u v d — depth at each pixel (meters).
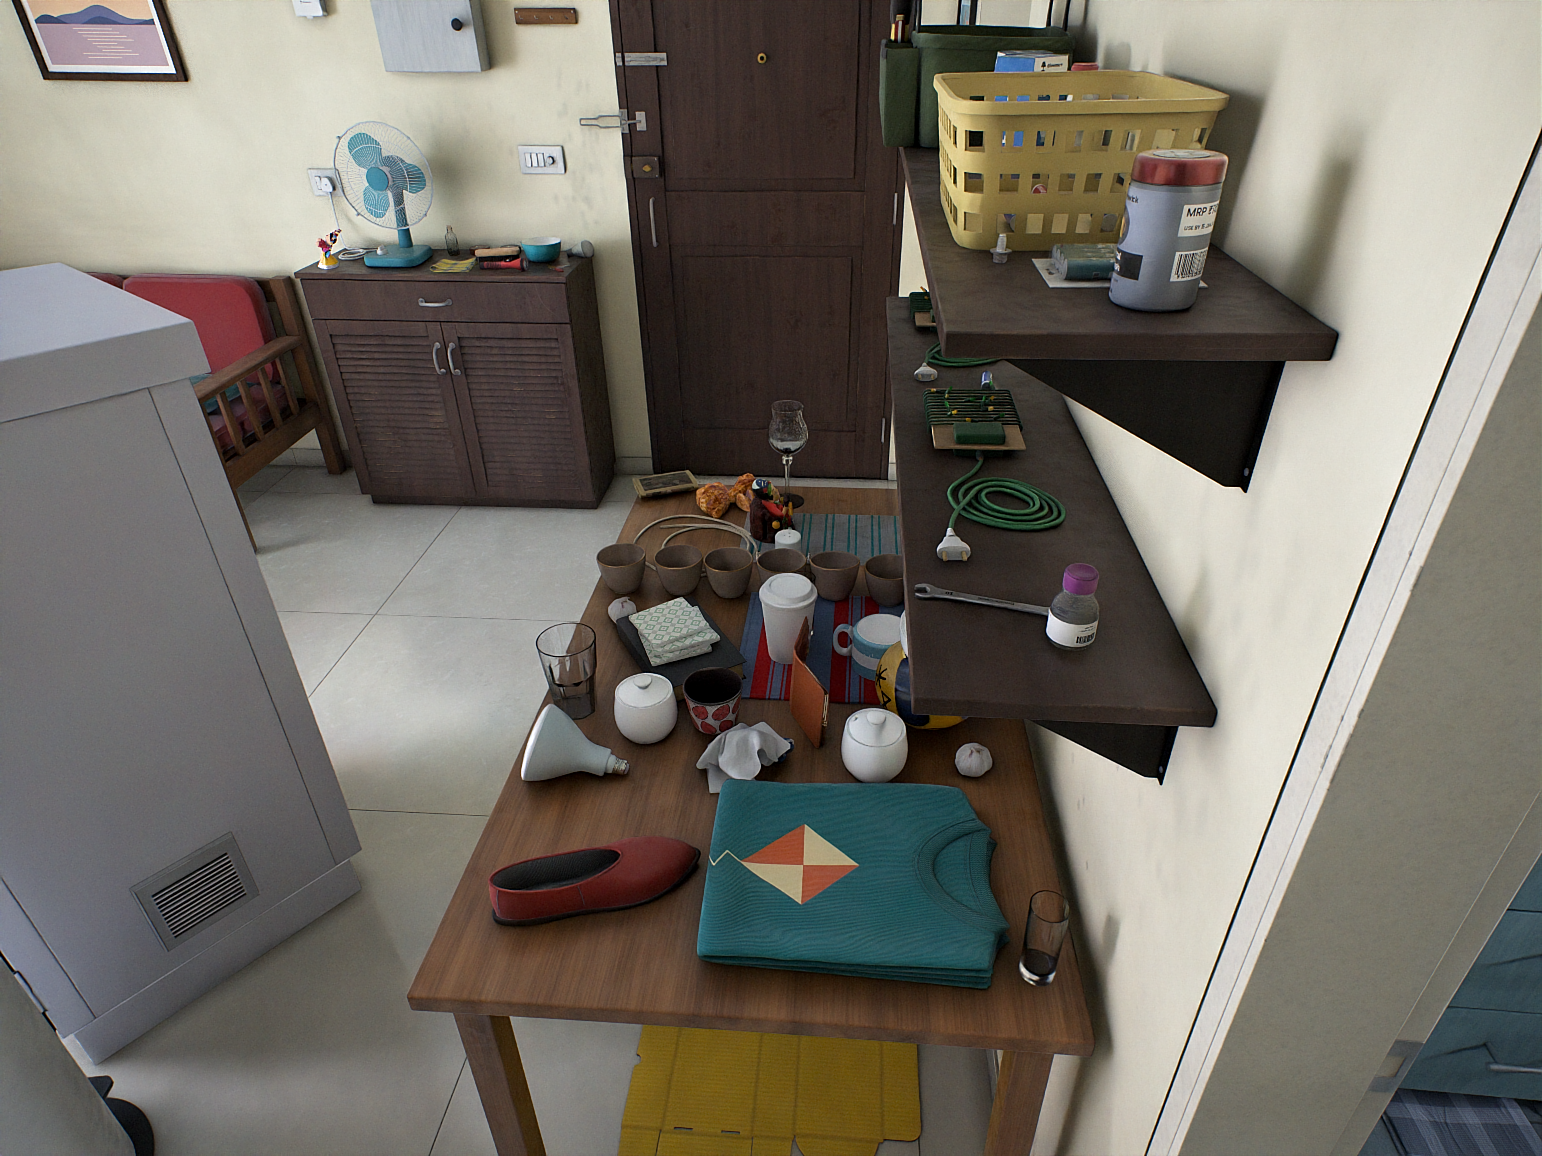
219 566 1.619
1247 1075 0.737
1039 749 1.393
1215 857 0.736
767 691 1.473
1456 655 0.516
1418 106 0.507
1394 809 0.579
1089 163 0.726
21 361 1.314
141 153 3.378
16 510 1.374
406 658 2.827
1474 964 1.401
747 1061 1.744
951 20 2.958
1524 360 0.429
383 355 3.319
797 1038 1.781
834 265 3.389
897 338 1.546
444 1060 1.759
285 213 3.447
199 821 1.751
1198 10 0.844
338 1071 1.746
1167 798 0.846
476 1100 1.695
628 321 3.557
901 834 1.177
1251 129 0.718
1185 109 0.692
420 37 3.019
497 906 1.095
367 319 3.247
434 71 3.068
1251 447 0.690
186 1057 1.776
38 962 1.622
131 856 1.678
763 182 3.264
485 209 3.380
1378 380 0.532
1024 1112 1.111
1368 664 0.534
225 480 1.576
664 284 3.472
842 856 1.148
